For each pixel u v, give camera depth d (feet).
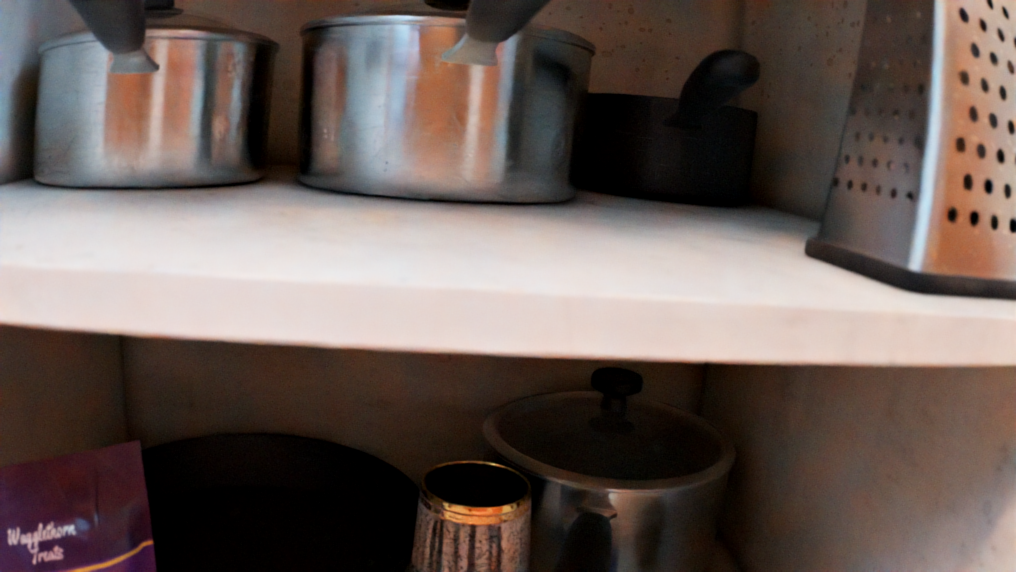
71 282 0.620
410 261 0.761
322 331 0.658
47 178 1.274
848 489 1.555
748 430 2.101
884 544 1.383
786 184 1.946
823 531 1.638
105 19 0.881
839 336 0.718
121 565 1.074
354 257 0.760
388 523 2.128
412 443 2.403
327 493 2.282
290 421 2.342
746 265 0.921
